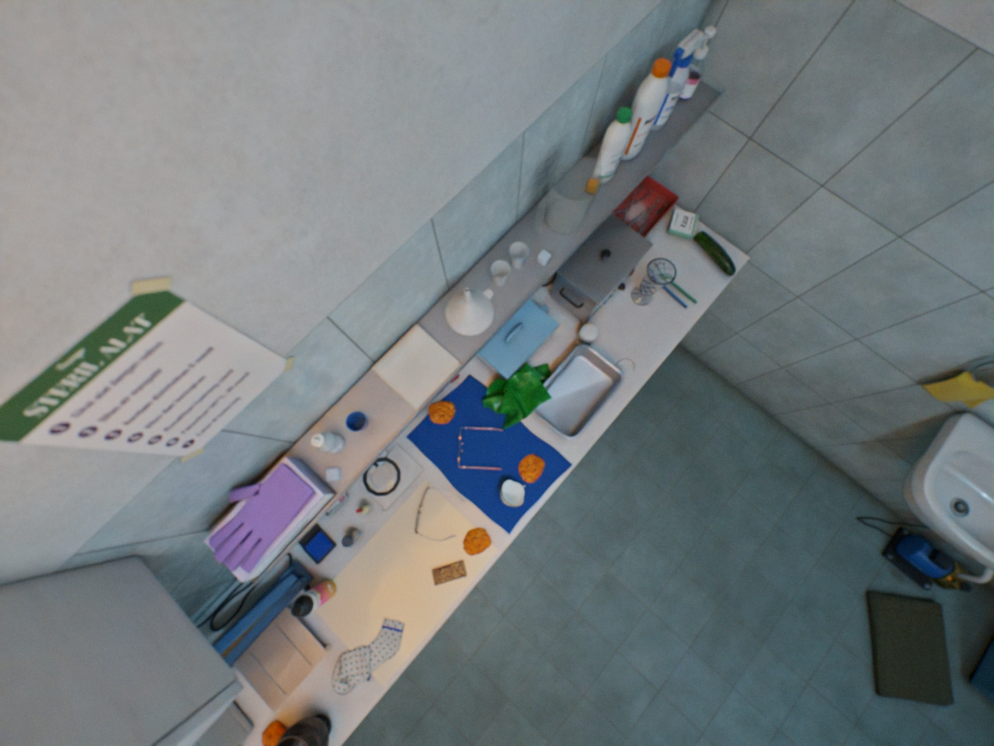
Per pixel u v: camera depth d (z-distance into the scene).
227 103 0.355
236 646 1.171
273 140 0.409
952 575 1.901
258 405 0.707
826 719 1.906
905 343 1.387
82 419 0.455
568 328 1.439
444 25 0.473
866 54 0.932
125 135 0.316
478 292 0.994
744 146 1.271
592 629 2.000
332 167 0.487
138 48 0.288
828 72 1.001
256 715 1.168
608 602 2.028
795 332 1.685
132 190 0.344
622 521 2.118
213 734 1.050
